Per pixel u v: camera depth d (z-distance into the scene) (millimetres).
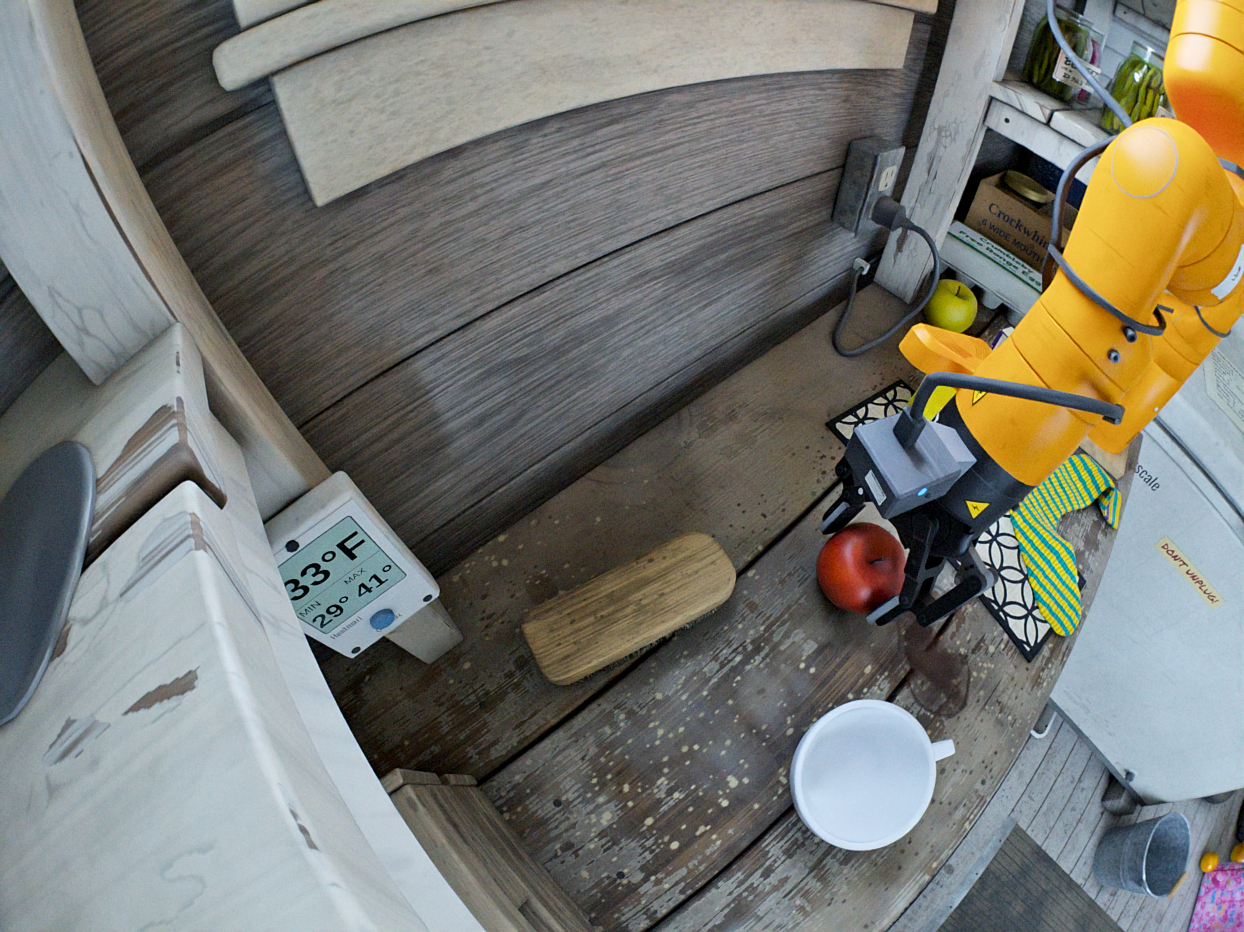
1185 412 482
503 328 333
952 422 255
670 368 513
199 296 143
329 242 209
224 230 164
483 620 397
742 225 428
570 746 345
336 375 263
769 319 588
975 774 318
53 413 92
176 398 92
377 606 246
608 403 481
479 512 453
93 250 75
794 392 530
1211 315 281
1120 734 819
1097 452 480
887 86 405
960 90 383
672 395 554
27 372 114
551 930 218
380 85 160
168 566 68
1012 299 587
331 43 124
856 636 389
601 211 317
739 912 275
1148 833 673
